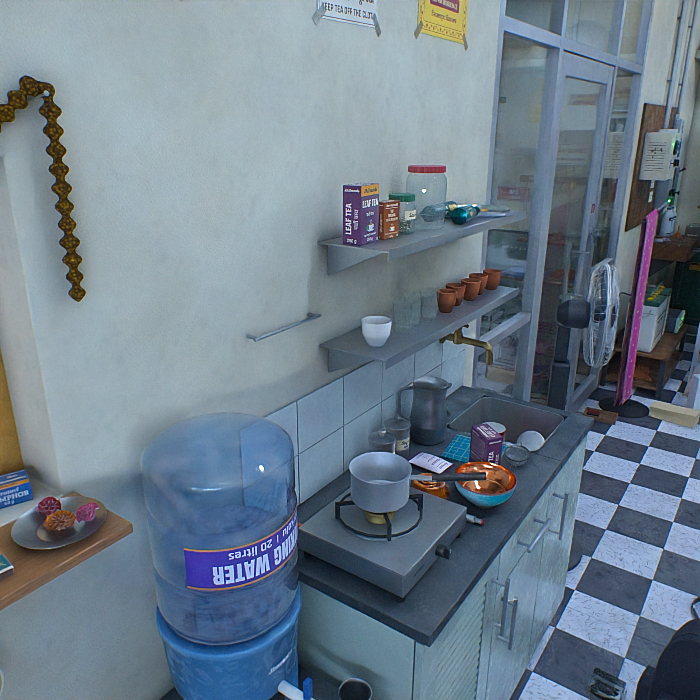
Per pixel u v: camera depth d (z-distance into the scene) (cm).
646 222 367.3
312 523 143.8
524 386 309.6
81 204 98.1
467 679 155.9
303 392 156.8
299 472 161.2
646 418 407.3
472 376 249.6
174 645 111.2
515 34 220.4
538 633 215.2
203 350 125.8
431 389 199.8
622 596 252.7
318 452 166.7
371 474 150.6
